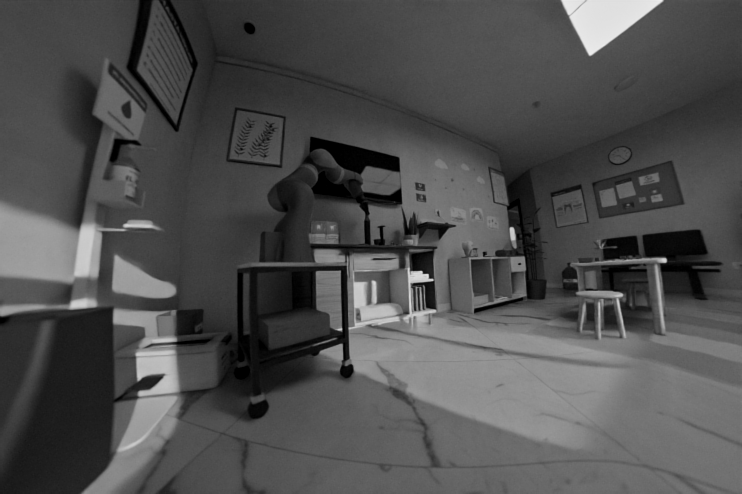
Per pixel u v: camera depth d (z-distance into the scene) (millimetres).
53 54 449
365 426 569
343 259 1335
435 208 2264
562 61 1465
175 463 382
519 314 1770
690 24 1224
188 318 933
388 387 783
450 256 2283
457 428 533
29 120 409
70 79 469
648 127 2032
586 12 1084
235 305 1328
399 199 1976
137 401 569
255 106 1518
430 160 2327
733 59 1480
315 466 423
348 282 1332
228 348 929
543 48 1379
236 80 1460
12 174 387
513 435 472
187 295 1202
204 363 728
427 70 1745
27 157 403
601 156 2567
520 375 775
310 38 1394
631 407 472
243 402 667
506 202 2969
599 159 2598
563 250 3188
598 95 1765
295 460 438
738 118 1641
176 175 1108
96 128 531
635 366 660
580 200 2909
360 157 1836
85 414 326
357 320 1419
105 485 340
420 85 1929
